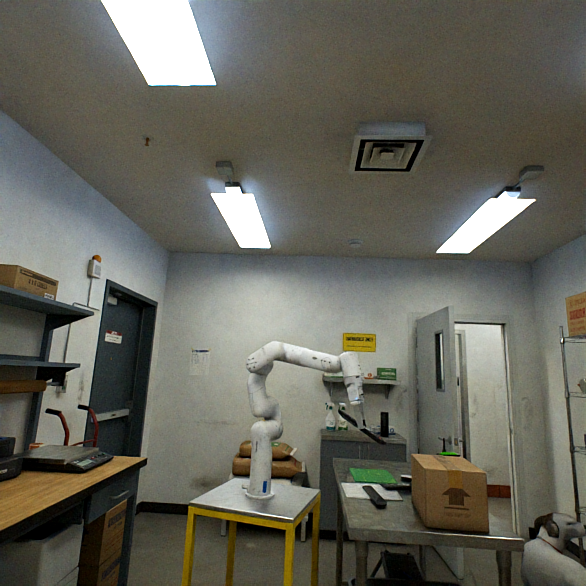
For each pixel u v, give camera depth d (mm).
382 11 1467
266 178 2769
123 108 2087
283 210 3298
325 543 3508
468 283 4359
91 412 2851
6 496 1571
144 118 2163
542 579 2173
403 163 2332
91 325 3071
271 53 1684
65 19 1563
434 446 3591
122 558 2213
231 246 4309
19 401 2343
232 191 2833
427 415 3818
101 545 2354
